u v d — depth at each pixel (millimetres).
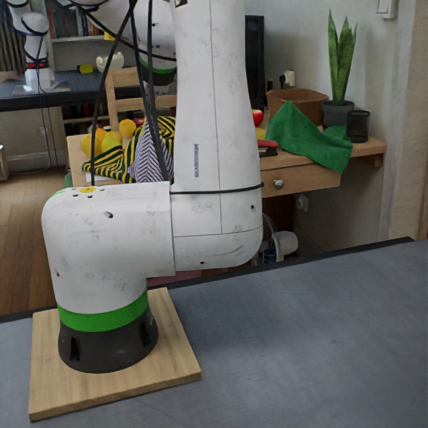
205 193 653
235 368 731
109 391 676
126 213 652
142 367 718
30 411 649
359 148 1638
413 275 947
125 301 695
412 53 1500
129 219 650
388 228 1732
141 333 751
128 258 655
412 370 711
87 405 669
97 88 2707
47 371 718
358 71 1790
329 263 1002
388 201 1716
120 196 668
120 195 670
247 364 738
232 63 650
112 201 662
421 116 1591
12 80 3152
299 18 2154
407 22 1493
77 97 2647
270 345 775
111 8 929
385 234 1762
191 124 655
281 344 777
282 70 2393
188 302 895
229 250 671
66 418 656
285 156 1590
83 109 3773
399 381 692
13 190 3562
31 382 699
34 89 2625
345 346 766
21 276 2422
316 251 2303
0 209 3237
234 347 775
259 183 690
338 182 1669
